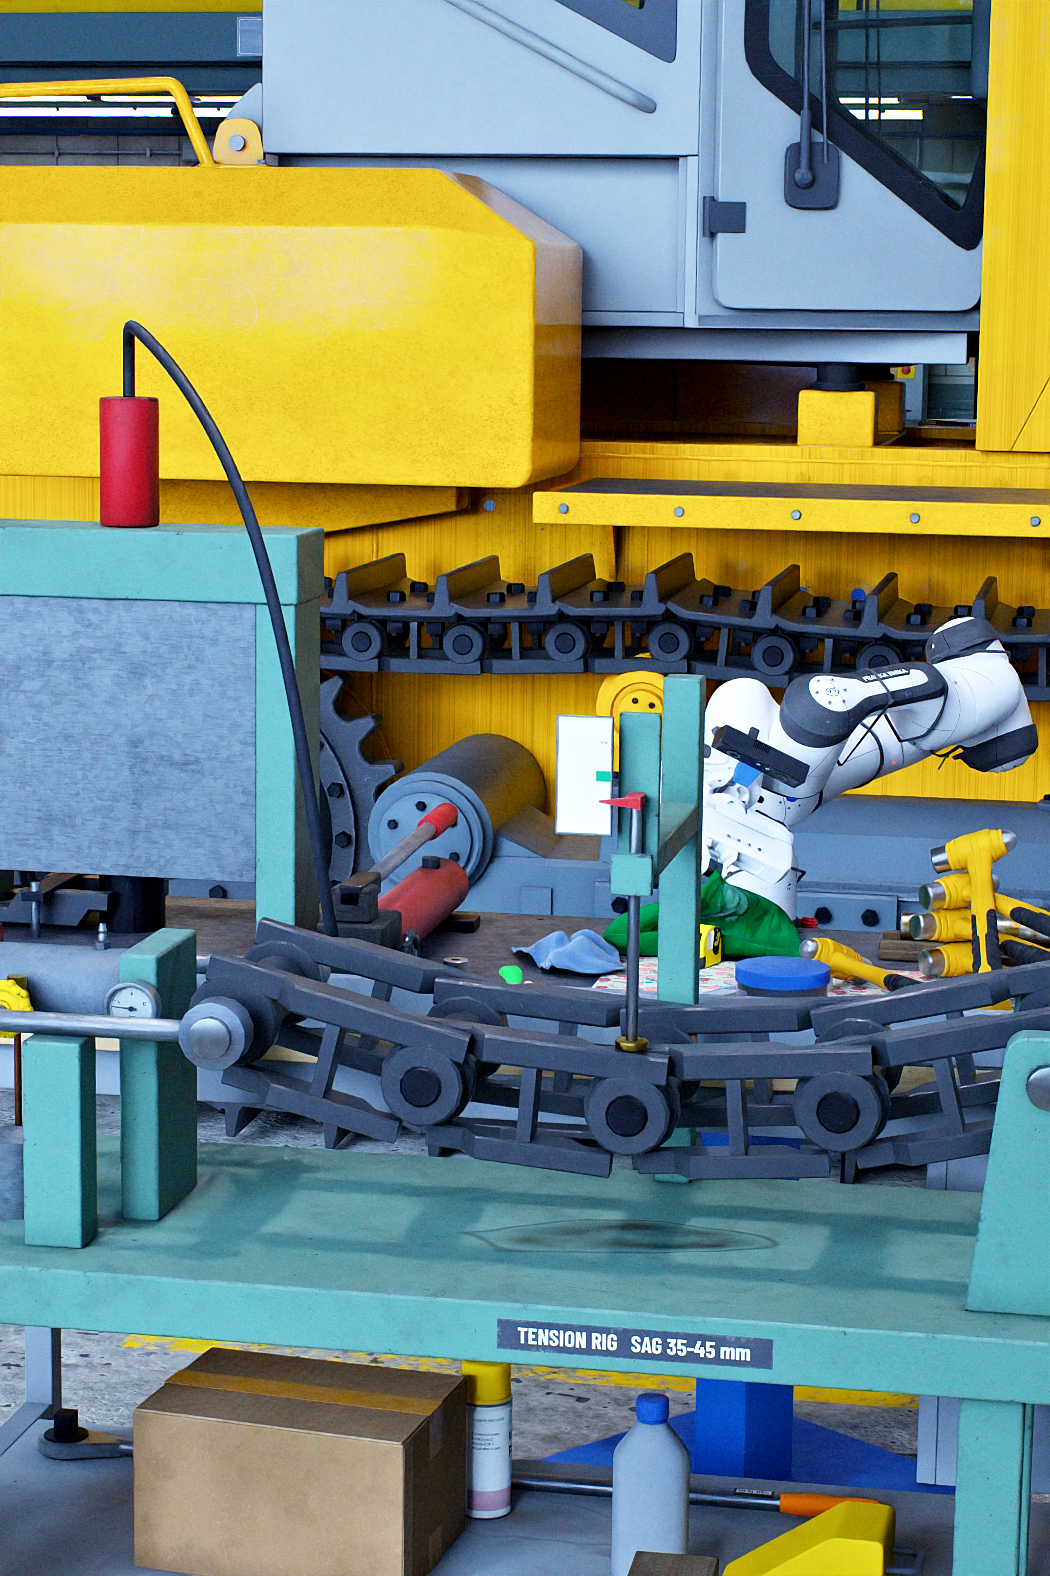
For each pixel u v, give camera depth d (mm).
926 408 19077
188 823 3855
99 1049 3585
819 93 7614
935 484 6453
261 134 6475
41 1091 3093
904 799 6217
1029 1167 2926
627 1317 2946
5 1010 3113
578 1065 3043
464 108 6379
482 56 6357
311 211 6021
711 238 6338
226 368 6070
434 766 6235
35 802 3888
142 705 3843
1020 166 6288
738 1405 4480
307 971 3287
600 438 7705
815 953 3724
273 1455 3714
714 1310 2953
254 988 3117
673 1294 2998
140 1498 3774
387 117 6412
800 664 6267
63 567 3826
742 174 6293
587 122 6337
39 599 3848
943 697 4153
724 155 6277
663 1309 2954
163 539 3797
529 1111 3062
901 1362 2902
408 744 6747
